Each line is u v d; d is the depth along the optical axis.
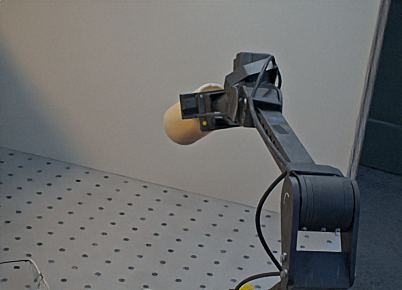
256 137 2.051
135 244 1.909
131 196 2.102
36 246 1.859
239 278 1.832
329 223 1.087
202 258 1.887
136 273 1.808
